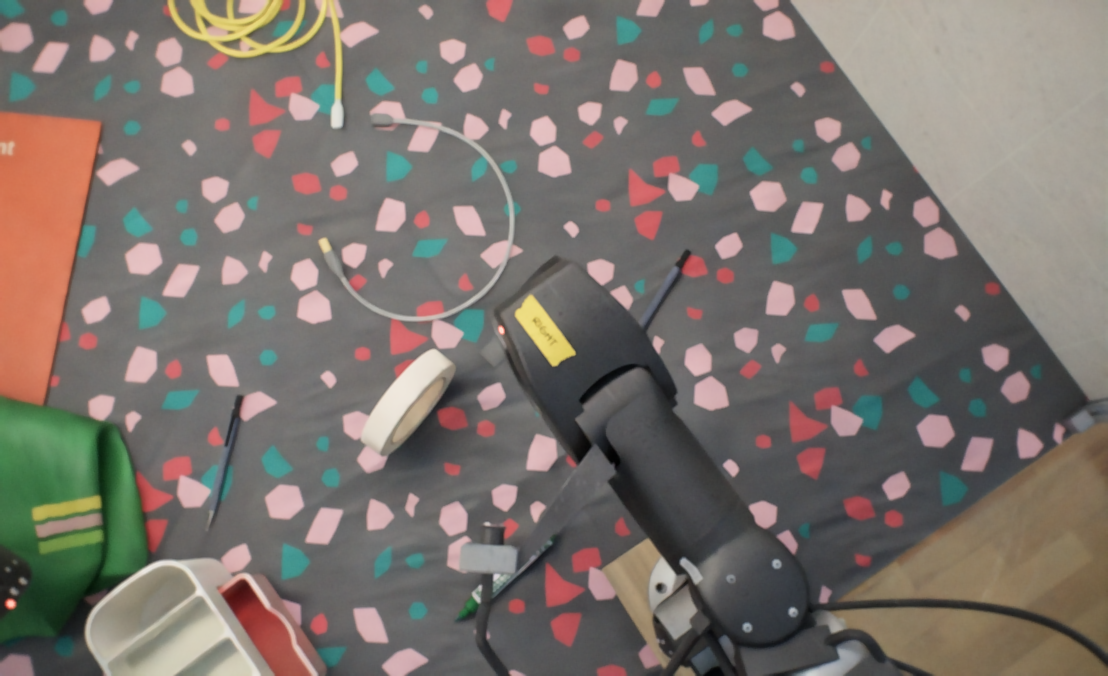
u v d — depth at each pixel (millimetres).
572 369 534
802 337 901
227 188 923
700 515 532
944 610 1583
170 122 935
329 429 879
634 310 904
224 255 910
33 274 898
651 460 538
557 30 959
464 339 897
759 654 521
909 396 891
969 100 804
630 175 930
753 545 528
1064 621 1582
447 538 861
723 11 966
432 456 875
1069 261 805
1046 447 884
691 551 533
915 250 919
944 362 898
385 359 892
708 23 963
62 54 948
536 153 933
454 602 850
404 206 921
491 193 925
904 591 1588
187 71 946
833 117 945
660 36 959
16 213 909
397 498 867
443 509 866
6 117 928
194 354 891
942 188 914
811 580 858
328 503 866
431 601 850
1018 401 892
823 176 933
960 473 878
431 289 906
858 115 945
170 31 954
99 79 943
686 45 958
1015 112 761
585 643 845
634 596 836
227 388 885
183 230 914
